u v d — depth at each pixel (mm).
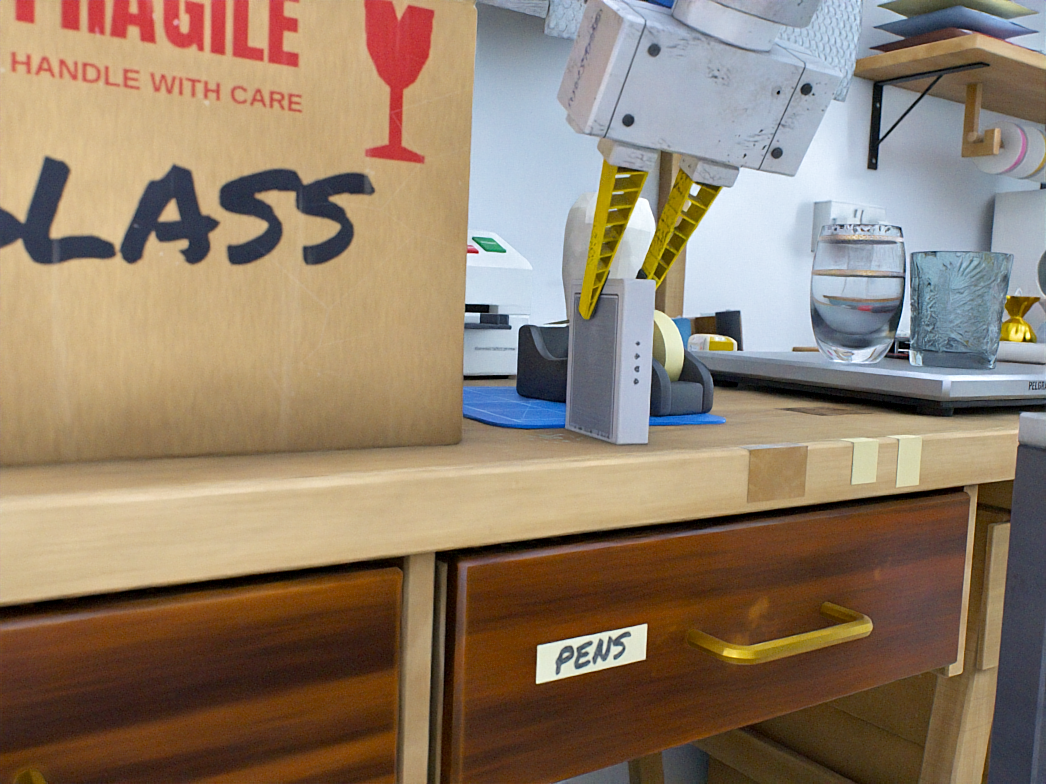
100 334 420
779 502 563
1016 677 496
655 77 462
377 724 431
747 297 1573
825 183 1650
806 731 1337
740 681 561
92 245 415
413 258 494
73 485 374
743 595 556
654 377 656
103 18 408
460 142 501
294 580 406
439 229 500
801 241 1631
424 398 505
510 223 1308
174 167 429
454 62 495
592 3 473
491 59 1267
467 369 921
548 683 482
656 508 510
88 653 360
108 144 414
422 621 452
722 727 557
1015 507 498
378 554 422
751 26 458
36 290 405
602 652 500
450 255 505
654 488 508
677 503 518
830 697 610
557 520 474
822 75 488
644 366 540
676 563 524
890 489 621
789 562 575
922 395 760
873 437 626
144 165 422
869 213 1665
